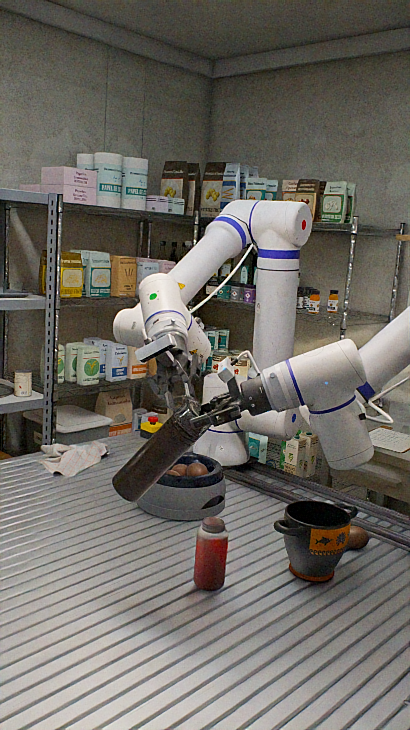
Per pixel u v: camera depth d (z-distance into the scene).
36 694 1.121
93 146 3.293
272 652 1.284
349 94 3.202
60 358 2.991
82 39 3.139
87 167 2.979
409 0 2.619
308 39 3.210
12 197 2.538
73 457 2.201
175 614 1.398
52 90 3.075
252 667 1.234
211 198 3.443
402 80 3.012
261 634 1.340
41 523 1.772
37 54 2.987
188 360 1.467
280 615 1.414
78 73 3.157
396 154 3.065
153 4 2.880
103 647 1.261
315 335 3.464
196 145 3.797
